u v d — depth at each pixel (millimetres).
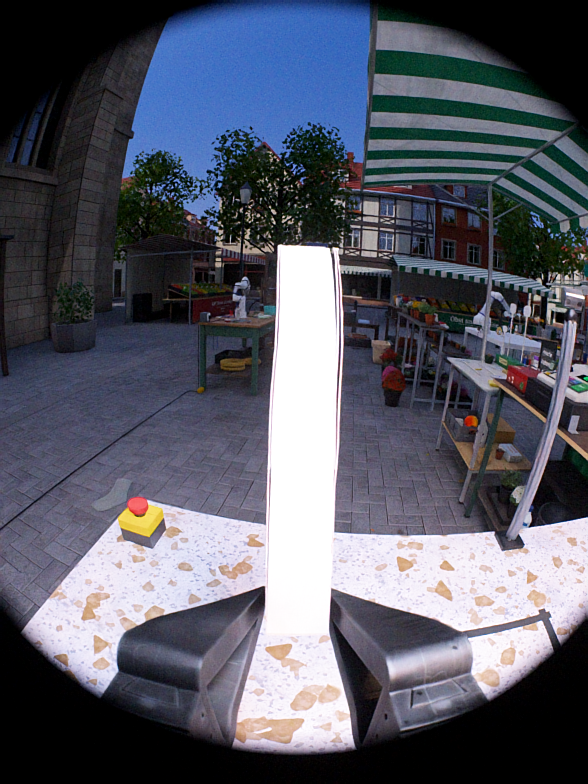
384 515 1916
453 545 576
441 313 12093
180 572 491
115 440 2583
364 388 4503
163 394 3809
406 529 1777
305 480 104
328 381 115
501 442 2260
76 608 345
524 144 1304
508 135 1225
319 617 88
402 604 442
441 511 1923
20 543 1188
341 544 601
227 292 12441
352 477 2364
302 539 97
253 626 94
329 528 99
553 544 511
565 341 449
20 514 1407
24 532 1282
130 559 494
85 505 1693
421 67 766
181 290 9630
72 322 5977
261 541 600
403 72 824
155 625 59
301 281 128
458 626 374
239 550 569
